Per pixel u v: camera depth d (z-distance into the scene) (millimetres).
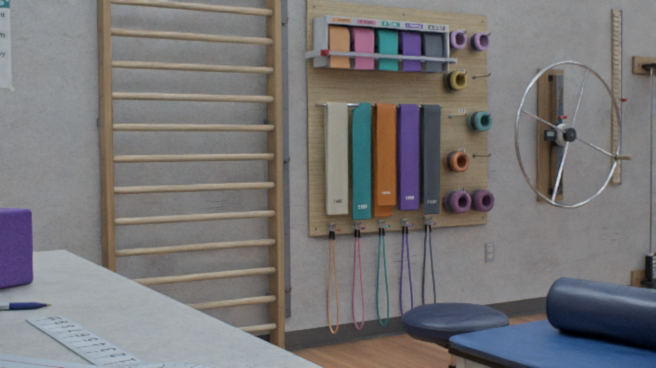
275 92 4146
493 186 5063
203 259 4117
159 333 796
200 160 3985
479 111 4875
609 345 2146
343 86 4474
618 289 2160
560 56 5315
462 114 4897
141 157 3833
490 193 4873
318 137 4405
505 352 2103
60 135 3748
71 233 3786
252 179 4239
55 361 677
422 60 4590
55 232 3750
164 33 3870
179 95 3918
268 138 4230
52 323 836
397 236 4711
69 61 3757
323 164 4426
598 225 5542
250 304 4152
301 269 4401
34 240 3705
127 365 672
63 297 994
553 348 2122
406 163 4608
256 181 4251
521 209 5185
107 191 3729
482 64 4962
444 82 4821
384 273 4673
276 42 4134
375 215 4567
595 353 2062
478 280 5026
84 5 3784
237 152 4192
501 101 5074
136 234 3940
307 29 4353
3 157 3627
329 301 4495
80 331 798
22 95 3659
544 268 5302
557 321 2271
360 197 4464
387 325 4690
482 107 4973
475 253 5007
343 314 4543
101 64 3739
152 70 3955
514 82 5123
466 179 4928
